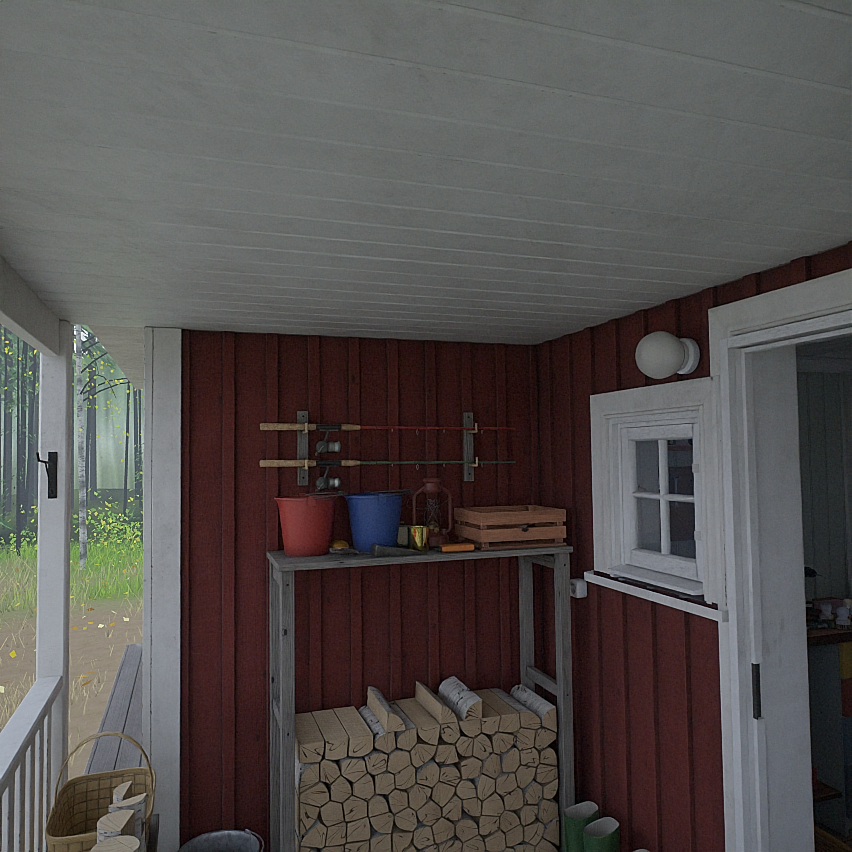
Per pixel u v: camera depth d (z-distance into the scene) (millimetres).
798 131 1065
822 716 3033
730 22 792
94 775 2298
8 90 917
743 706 1906
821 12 779
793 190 1307
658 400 2282
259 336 2741
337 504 2809
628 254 1715
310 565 2350
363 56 854
